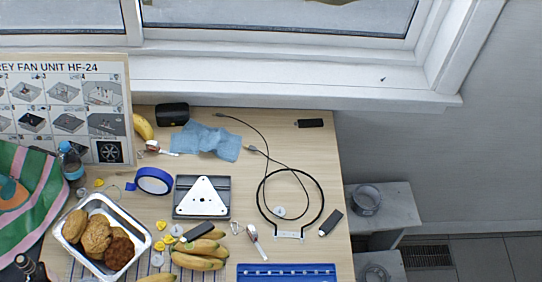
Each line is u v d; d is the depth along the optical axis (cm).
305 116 140.1
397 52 141.8
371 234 204.1
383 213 163.7
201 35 135.4
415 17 132.1
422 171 173.0
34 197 115.1
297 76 134.6
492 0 108.1
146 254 109.4
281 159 129.8
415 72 140.5
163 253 110.0
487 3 108.9
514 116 147.8
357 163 166.8
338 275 110.6
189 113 131.5
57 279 95.7
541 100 141.4
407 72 140.1
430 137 155.7
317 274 108.7
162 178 112.5
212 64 134.6
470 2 110.9
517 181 182.6
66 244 104.6
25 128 114.0
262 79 132.6
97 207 115.3
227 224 116.4
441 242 213.9
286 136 134.9
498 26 116.6
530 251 214.5
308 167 129.0
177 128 133.2
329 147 133.8
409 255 210.3
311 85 132.9
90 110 112.8
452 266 206.7
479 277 204.5
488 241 216.4
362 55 139.3
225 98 134.8
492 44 121.8
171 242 111.5
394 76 138.4
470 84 134.8
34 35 127.0
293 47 138.6
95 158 120.2
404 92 134.7
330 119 140.2
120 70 107.9
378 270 173.9
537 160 170.4
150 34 134.1
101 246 101.3
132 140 118.2
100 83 109.2
